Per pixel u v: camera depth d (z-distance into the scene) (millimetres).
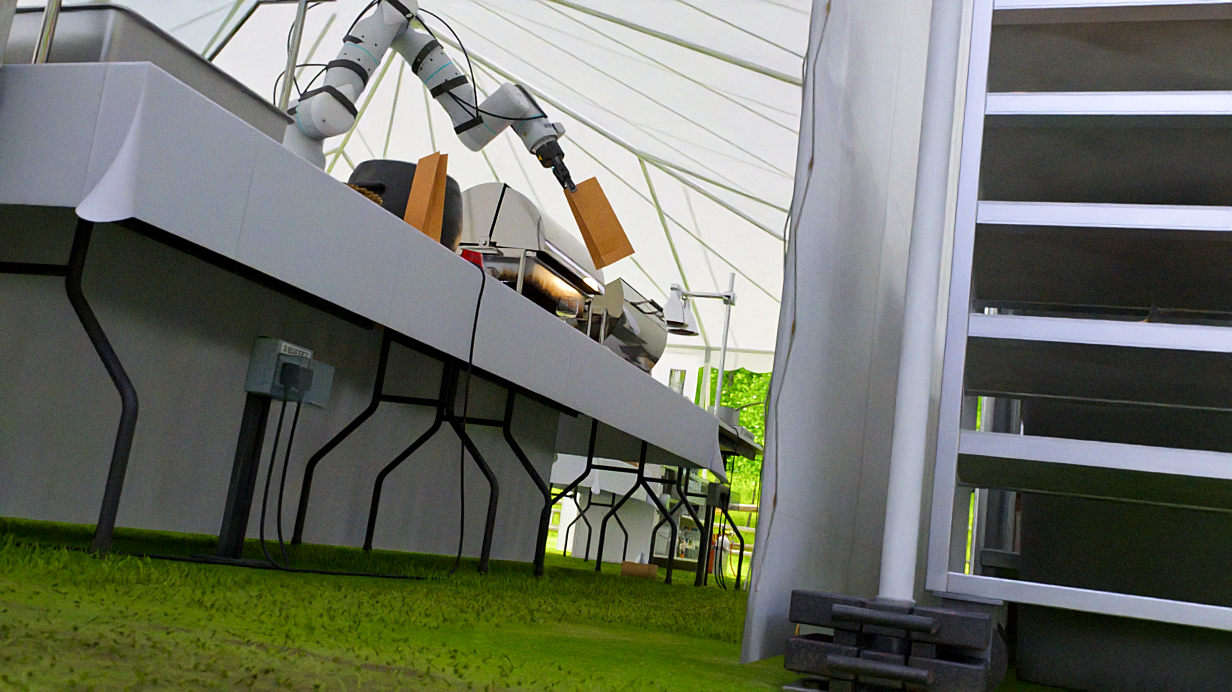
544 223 3697
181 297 2941
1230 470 1324
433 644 1211
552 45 8230
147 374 2831
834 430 1679
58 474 2608
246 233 2004
